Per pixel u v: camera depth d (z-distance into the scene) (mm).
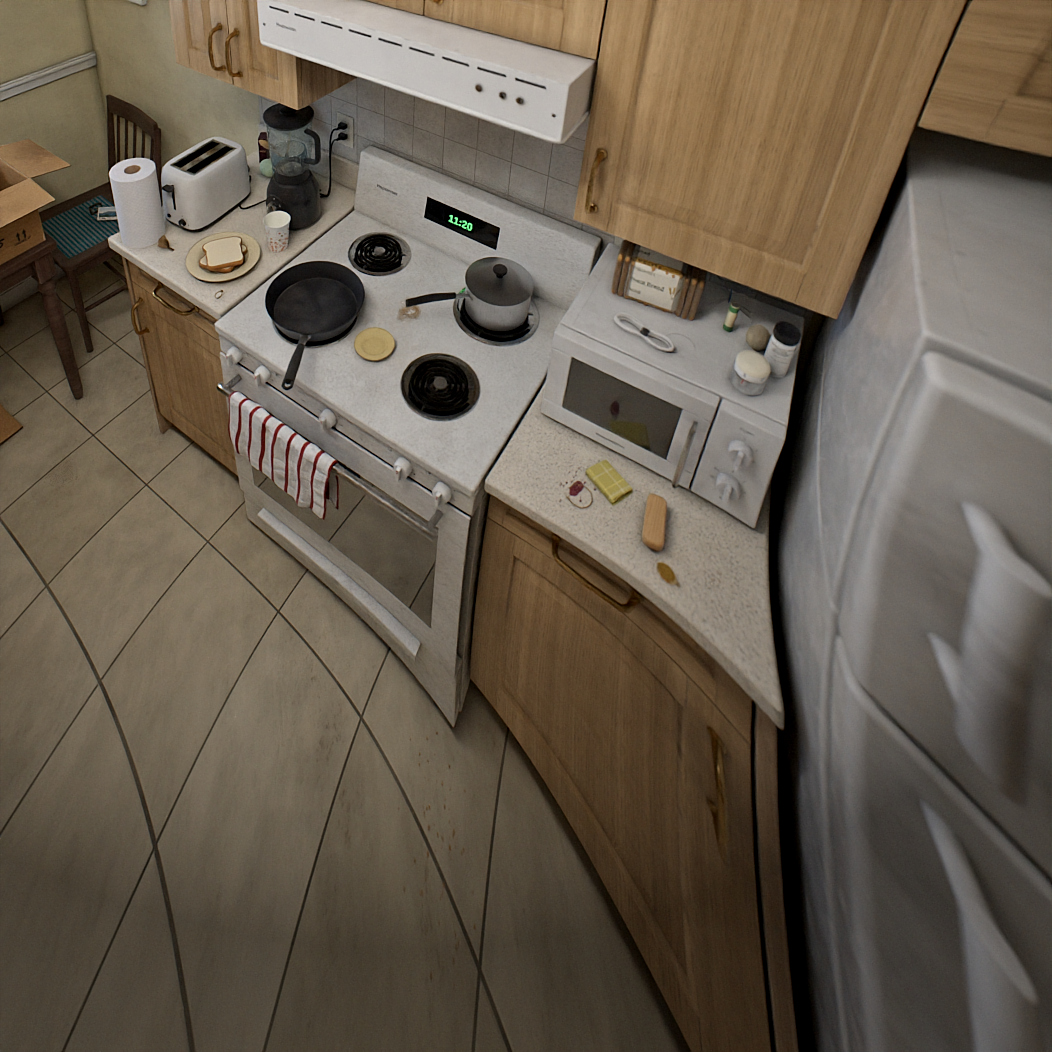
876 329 932
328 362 1582
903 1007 992
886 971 990
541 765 1576
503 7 1301
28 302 2899
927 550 761
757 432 1155
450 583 1473
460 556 1413
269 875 1594
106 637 1841
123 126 2997
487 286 1664
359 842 1608
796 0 1007
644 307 1414
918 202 958
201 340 1913
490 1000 1541
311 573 1947
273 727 1701
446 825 1622
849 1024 1142
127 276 2049
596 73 1235
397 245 1955
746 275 1195
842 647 907
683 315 1378
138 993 1558
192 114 2646
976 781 835
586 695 1414
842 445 953
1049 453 667
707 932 1375
